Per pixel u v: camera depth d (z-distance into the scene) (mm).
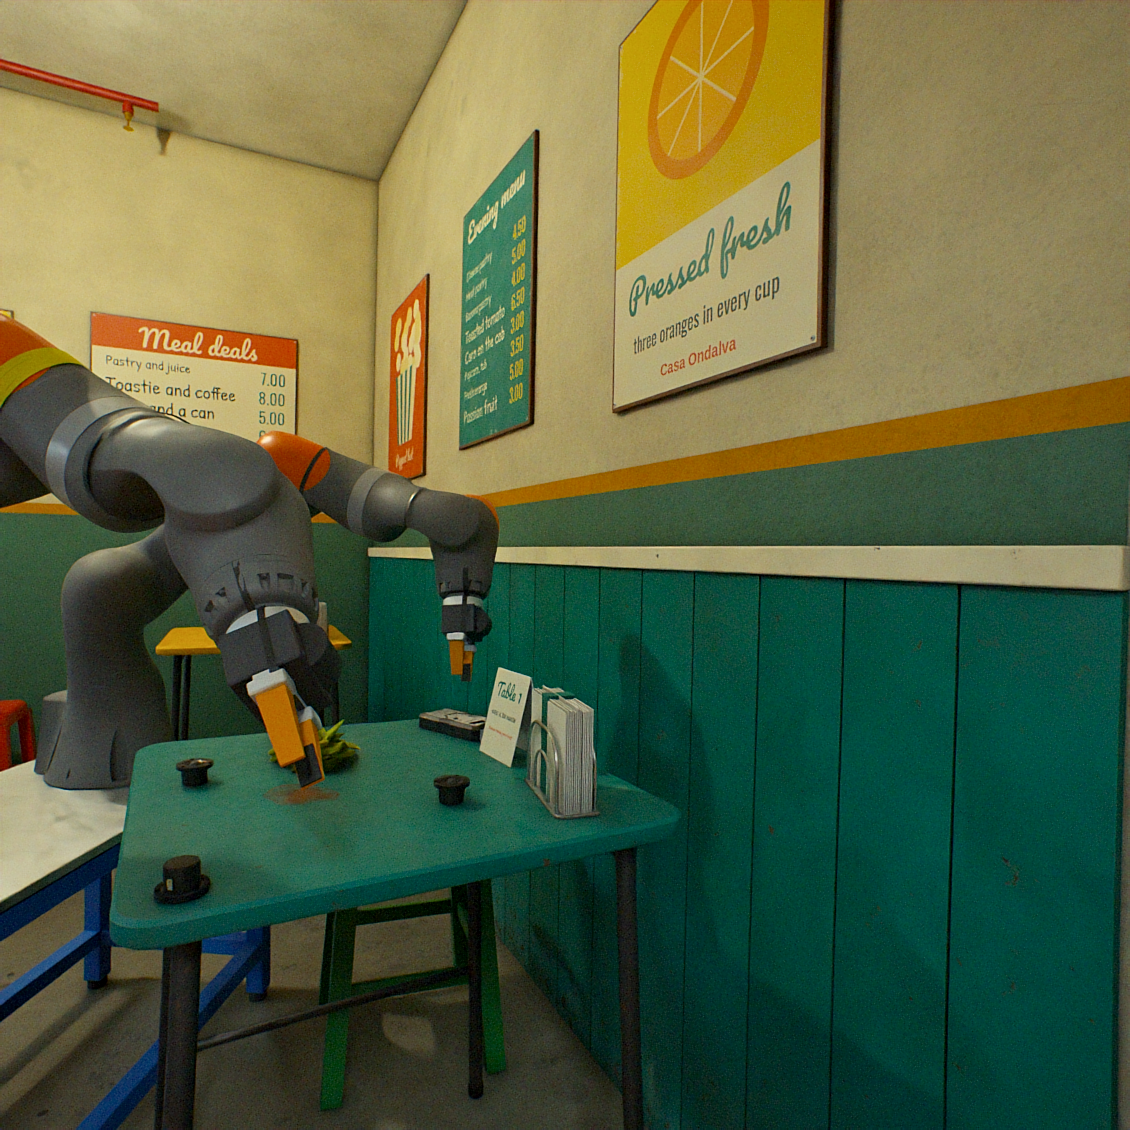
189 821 779
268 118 2803
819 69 920
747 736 1037
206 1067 1384
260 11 2248
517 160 1802
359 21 2282
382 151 3027
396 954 1789
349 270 3234
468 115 2175
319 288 3177
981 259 740
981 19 744
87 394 719
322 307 3186
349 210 3225
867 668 851
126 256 2840
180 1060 618
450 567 1246
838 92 908
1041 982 673
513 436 1841
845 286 897
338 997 1297
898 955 809
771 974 988
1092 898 635
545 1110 1293
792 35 963
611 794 900
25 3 2246
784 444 990
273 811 816
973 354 747
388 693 2965
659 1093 1225
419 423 2577
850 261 890
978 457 741
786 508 986
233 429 3025
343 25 2301
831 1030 897
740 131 1055
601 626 1414
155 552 1408
